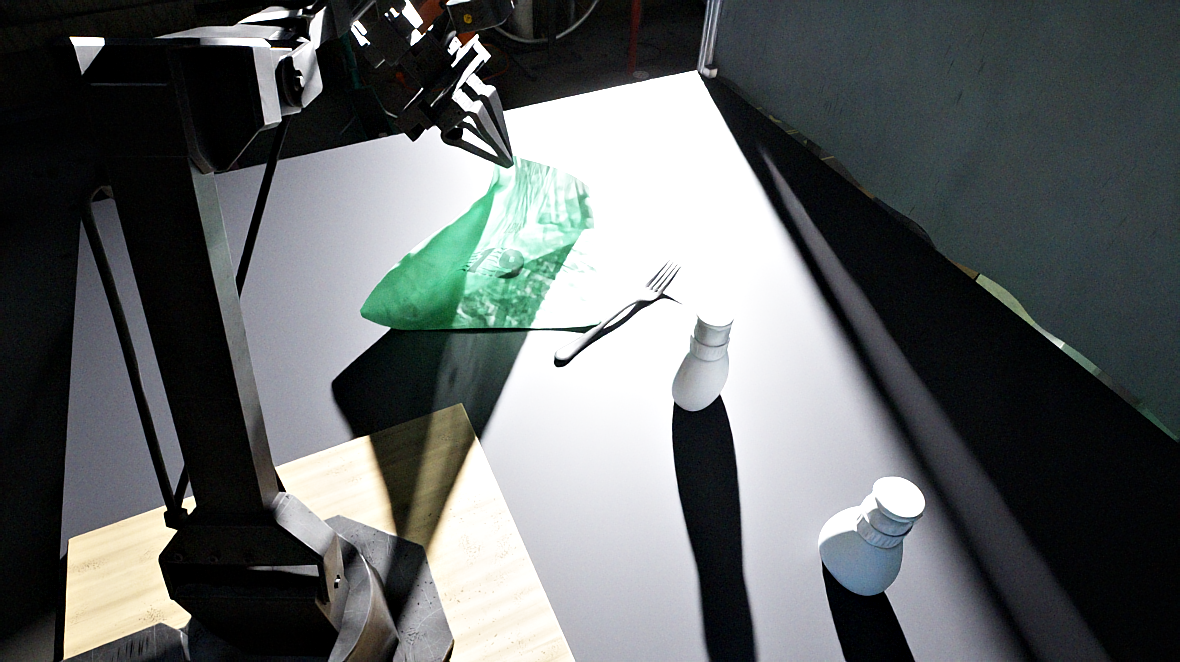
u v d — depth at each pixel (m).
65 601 0.535
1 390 1.624
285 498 0.402
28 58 2.397
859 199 0.949
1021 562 0.581
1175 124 0.600
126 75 0.310
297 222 0.892
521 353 0.739
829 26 0.945
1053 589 0.565
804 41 0.993
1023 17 0.701
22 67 2.408
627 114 1.101
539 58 2.906
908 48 0.834
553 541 0.589
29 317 1.795
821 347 0.752
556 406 0.690
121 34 2.445
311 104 2.603
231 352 0.346
